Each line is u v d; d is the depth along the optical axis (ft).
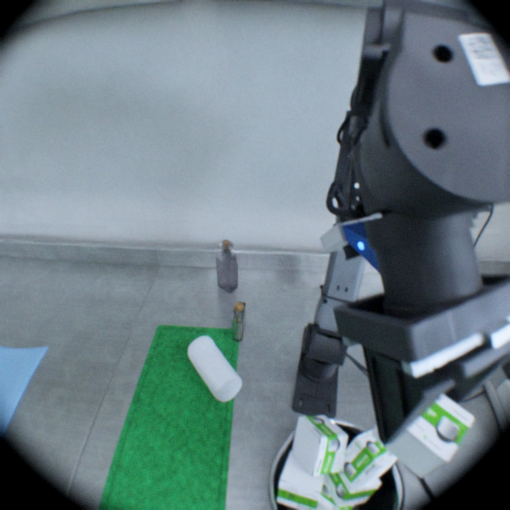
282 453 1.086
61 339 1.853
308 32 1.679
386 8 0.447
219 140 2.100
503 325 0.427
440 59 0.271
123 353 1.798
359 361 1.787
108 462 1.251
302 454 1.045
